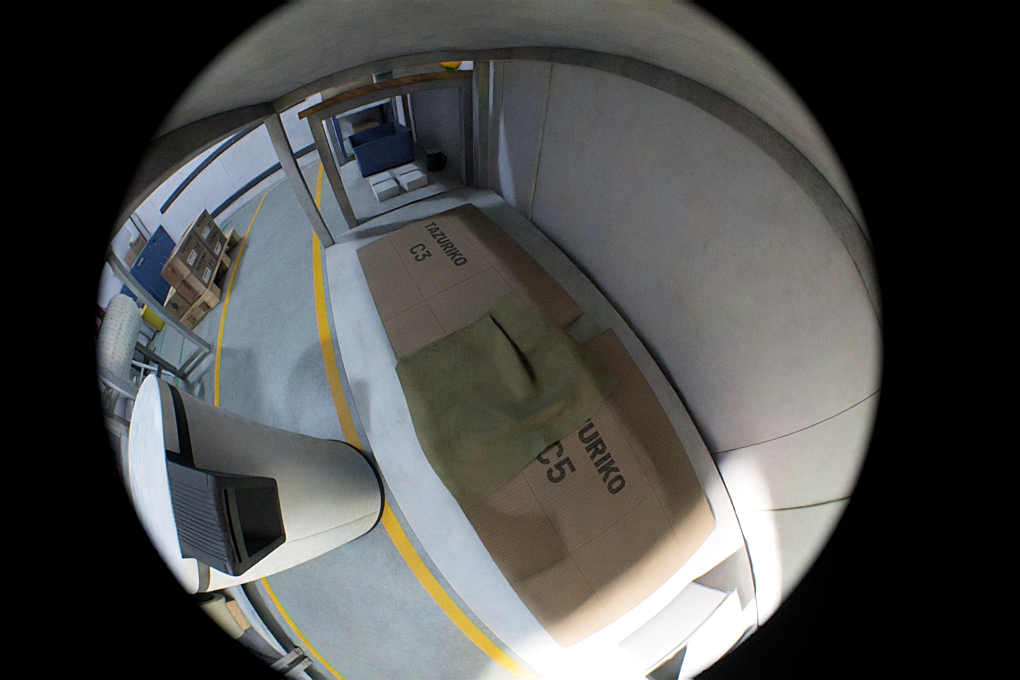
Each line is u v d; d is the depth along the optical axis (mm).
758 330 247
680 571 253
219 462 128
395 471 399
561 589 268
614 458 392
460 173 1047
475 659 260
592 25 70
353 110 1146
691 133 198
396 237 644
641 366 506
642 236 429
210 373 655
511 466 391
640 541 302
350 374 485
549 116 434
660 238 389
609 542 311
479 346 487
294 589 307
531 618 247
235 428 196
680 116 192
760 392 261
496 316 520
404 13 55
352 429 629
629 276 521
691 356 429
